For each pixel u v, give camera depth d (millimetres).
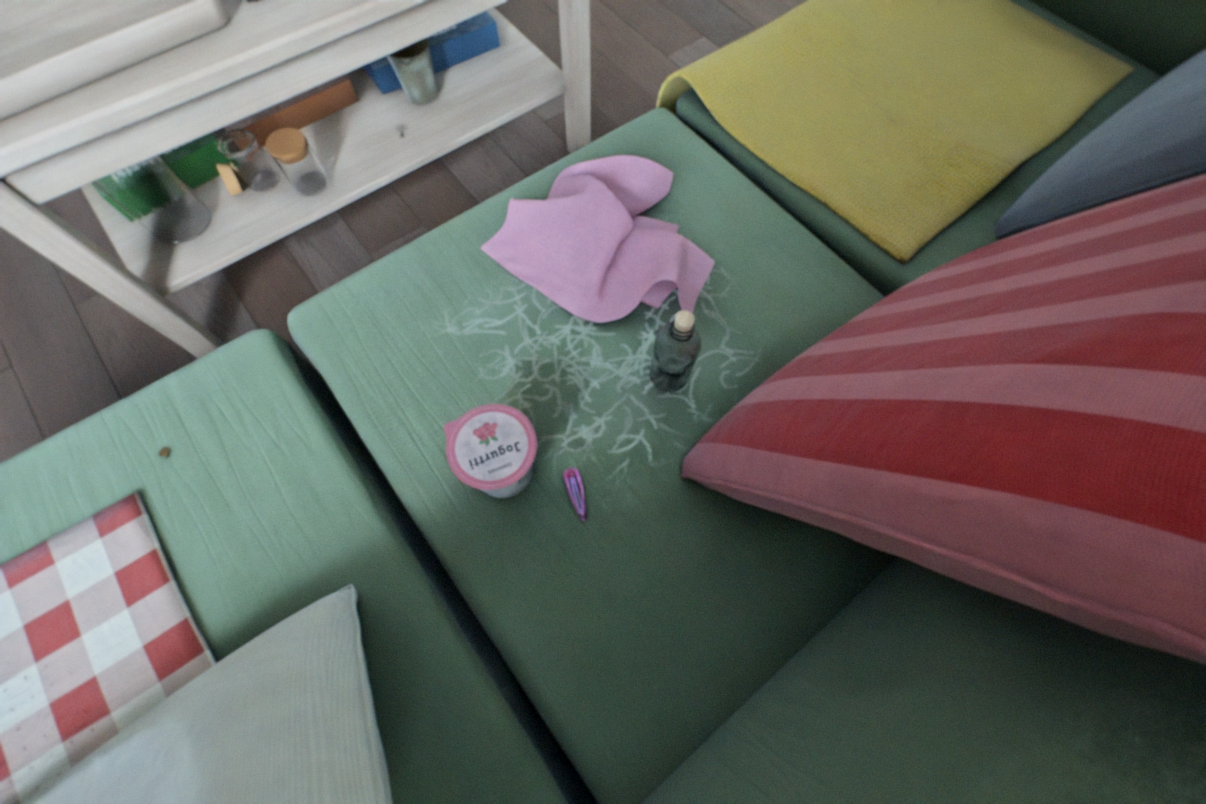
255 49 668
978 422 222
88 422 486
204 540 446
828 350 400
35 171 649
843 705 308
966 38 701
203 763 272
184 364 999
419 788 382
